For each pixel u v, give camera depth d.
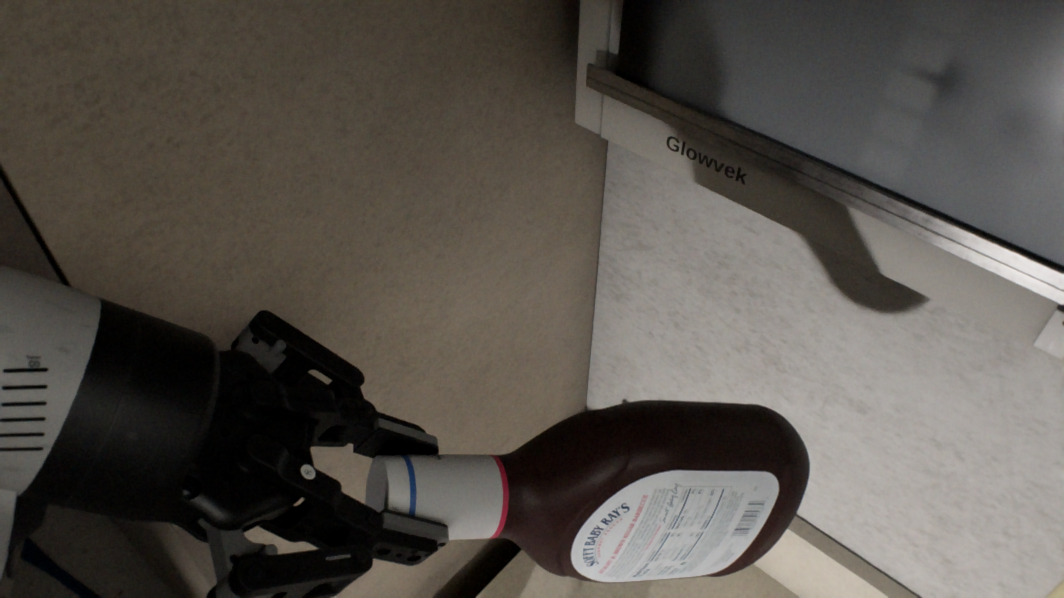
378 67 0.452
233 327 0.464
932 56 0.375
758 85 0.447
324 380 0.554
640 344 0.827
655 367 0.831
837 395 0.675
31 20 0.305
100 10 0.323
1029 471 0.583
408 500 0.362
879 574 0.757
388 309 0.571
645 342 0.819
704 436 0.408
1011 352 0.541
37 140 0.329
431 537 0.357
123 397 0.267
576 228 0.728
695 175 0.527
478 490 0.378
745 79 0.450
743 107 0.461
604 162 0.708
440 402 0.693
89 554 1.832
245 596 0.282
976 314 0.441
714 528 0.425
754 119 0.460
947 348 0.574
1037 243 0.387
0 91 0.309
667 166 0.540
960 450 0.617
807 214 0.483
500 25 0.514
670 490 0.399
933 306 0.563
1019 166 0.374
